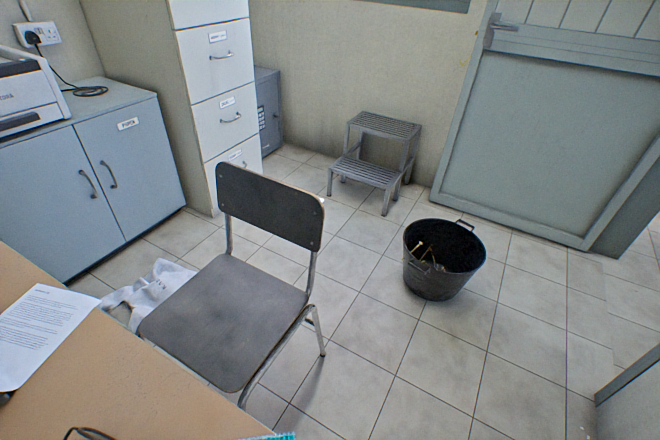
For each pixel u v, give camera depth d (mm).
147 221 1806
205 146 1738
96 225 1562
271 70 2357
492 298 1643
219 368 853
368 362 1361
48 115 1249
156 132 1666
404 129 2074
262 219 997
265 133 2477
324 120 2519
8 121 1136
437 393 1278
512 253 1898
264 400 1230
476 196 2094
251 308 996
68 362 550
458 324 1519
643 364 1095
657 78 1412
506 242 1968
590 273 1804
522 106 1710
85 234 1531
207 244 1843
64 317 613
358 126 2077
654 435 944
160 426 485
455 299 1628
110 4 1474
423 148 2248
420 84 2037
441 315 1552
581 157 1702
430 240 1741
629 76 1452
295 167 2518
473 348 1430
